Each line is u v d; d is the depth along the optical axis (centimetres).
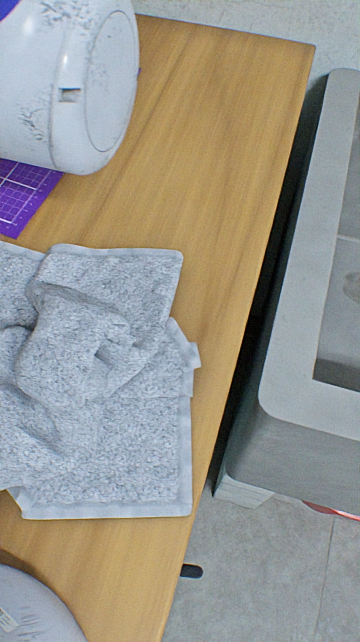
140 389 40.5
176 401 40.9
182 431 39.7
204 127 56.9
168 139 56.0
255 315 135.4
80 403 34.4
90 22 20.9
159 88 60.3
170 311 45.4
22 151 24.3
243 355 140.9
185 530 36.5
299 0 60.9
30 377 34.1
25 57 20.7
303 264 50.2
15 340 40.7
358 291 83.4
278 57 63.4
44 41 20.4
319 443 45.5
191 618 109.8
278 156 54.7
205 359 43.1
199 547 117.0
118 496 37.3
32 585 32.8
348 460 47.6
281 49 64.3
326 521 119.6
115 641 33.1
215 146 55.5
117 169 53.8
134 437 39.5
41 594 32.3
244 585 113.0
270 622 109.3
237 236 49.4
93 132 24.4
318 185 55.3
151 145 55.5
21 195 51.8
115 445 39.2
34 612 30.1
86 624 33.5
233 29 67.0
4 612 28.3
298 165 85.0
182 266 47.7
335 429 42.2
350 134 59.3
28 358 34.2
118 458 38.7
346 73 65.0
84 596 34.4
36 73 20.8
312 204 54.0
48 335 34.6
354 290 83.5
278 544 117.2
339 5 59.9
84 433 35.5
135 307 42.8
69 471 36.0
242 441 55.6
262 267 114.8
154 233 49.6
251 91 60.1
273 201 51.6
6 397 35.7
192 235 49.5
